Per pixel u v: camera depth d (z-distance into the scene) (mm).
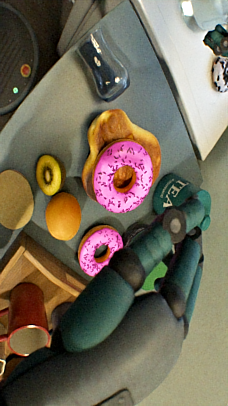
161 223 99
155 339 71
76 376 61
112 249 381
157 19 302
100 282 83
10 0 665
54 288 371
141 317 75
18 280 322
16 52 636
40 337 307
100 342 69
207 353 303
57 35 849
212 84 426
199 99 422
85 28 479
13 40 611
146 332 72
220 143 557
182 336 83
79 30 536
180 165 437
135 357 67
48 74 242
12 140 250
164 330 74
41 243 332
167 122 376
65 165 306
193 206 106
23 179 271
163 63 358
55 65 242
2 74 642
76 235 364
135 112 333
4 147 247
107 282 82
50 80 247
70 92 268
